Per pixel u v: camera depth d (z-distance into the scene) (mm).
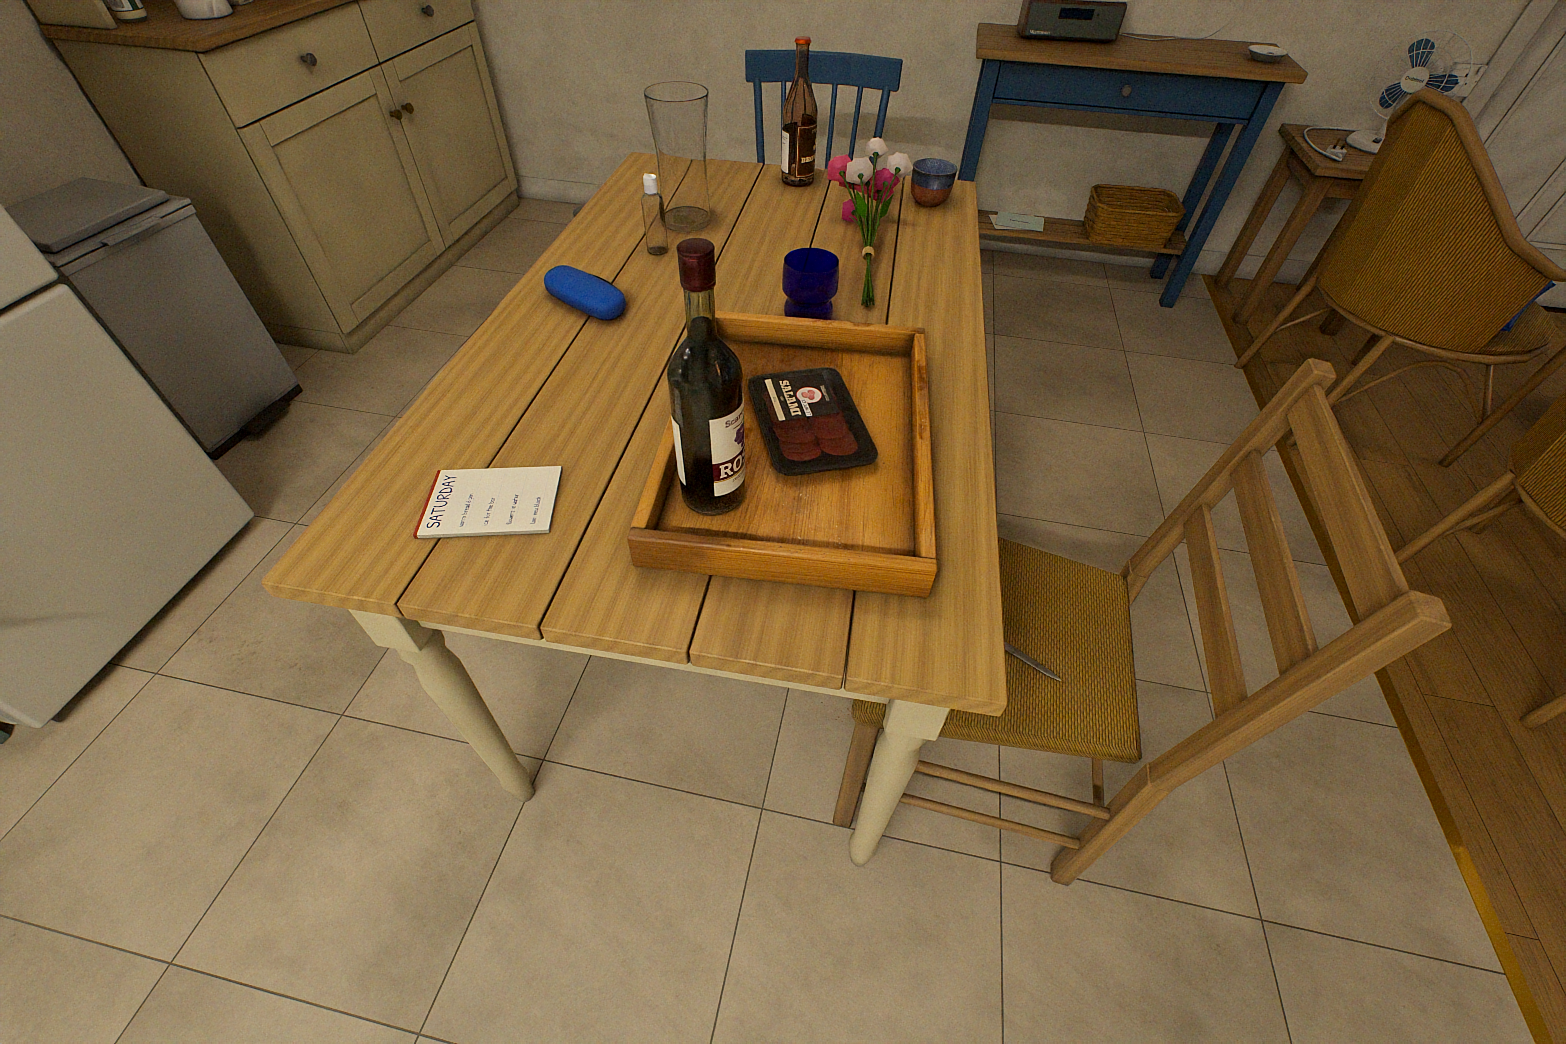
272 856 1222
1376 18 2106
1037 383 2228
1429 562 1740
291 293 2122
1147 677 1501
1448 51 2126
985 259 2800
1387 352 2390
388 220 2301
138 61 1673
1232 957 1144
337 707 1417
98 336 1312
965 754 1374
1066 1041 1063
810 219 1317
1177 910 1190
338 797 1294
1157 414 2130
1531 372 2324
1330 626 1601
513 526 761
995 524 785
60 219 1540
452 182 2585
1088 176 2588
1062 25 2104
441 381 948
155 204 1645
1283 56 2075
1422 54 2144
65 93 1738
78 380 1291
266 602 1591
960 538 769
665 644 669
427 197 2459
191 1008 1071
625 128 2812
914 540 747
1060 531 1789
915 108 2542
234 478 1864
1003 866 1233
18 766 1322
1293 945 1158
